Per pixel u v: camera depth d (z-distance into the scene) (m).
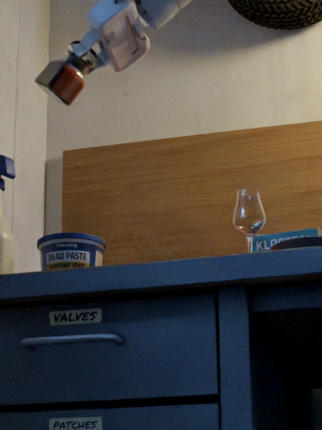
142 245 2.353
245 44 2.458
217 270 1.528
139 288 1.554
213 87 2.447
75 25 2.599
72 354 1.597
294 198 2.290
